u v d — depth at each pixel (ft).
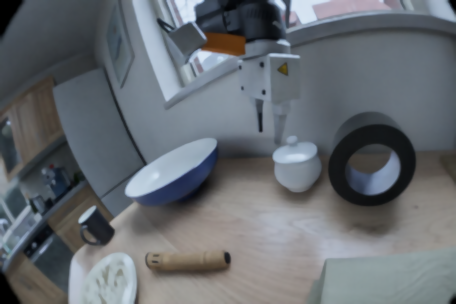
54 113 2.265
